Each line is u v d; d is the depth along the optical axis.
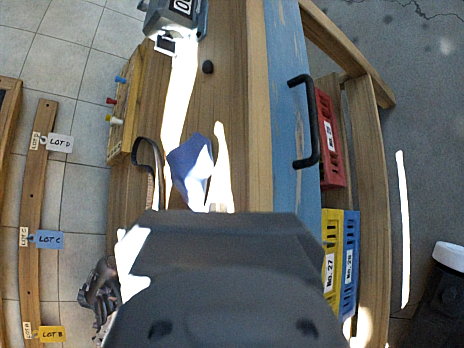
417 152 0.810
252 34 0.293
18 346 0.463
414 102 0.830
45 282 0.566
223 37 0.333
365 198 0.669
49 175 0.625
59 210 0.630
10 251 0.520
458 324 0.470
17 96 0.512
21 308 0.488
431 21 0.760
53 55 0.660
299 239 0.133
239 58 0.296
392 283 0.806
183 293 0.061
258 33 0.301
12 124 0.525
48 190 0.618
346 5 1.103
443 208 0.709
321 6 1.232
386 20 0.929
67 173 0.660
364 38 1.019
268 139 0.277
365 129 0.694
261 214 0.150
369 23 0.999
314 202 0.345
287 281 0.070
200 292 0.061
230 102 0.297
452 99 0.709
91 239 0.675
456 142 0.693
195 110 0.361
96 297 0.518
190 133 0.363
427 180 0.769
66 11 0.691
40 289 0.552
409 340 0.564
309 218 0.332
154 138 0.474
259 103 0.277
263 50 0.301
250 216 0.146
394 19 0.897
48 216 0.607
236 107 0.286
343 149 0.746
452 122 0.708
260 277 0.068
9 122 0.494
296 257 0.110
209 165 0.294
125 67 0.679
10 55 0.566
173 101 0.430
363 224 0.662
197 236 0.125
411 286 0.747
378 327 0.562
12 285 0.503
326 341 0.050
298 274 0.098
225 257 0.109
